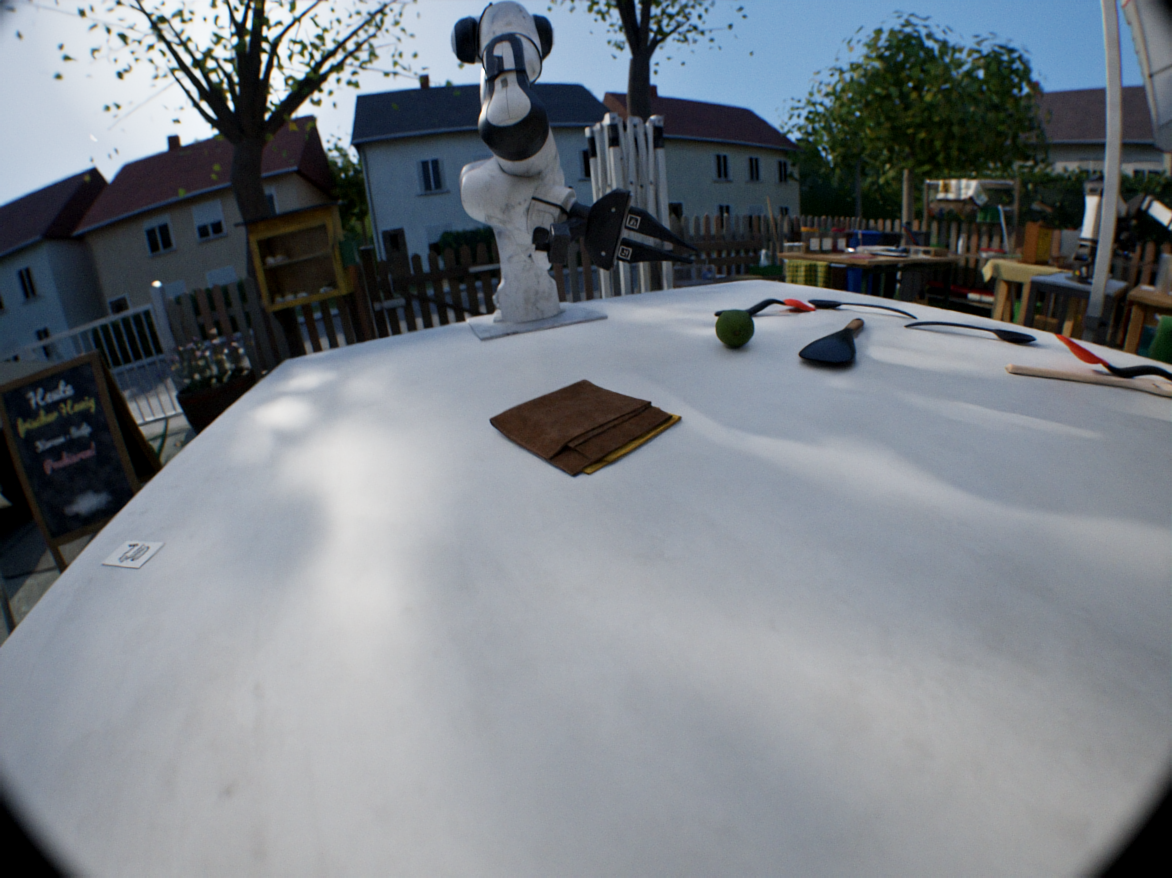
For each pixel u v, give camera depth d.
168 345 2.531
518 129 0.493
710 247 3.953
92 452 1.154
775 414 0.404
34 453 0.981
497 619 0.207
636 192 2.086
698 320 0.845
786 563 0.220
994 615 0.149
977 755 0.095
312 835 0.097
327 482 0.358
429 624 0.204
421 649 0.188
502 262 0.941
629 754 0.134
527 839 0.104
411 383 0.628
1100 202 0.853
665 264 2.215
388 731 0.144
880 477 0.280
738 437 0.369
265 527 0.291
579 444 0.363
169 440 2.496
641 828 0.106
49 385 1.036
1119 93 0.477
